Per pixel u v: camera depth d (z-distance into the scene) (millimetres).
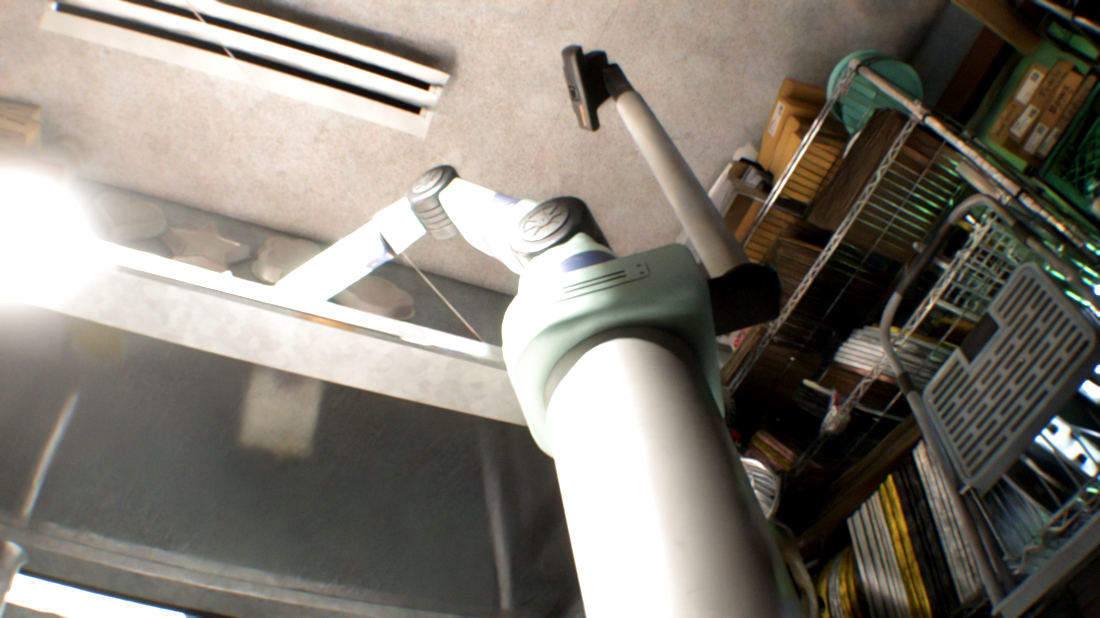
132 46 1869
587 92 1433
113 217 2065
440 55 2231
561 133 2465
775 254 2175
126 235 2082
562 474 691
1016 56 2033
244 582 1259
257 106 2215
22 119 1893
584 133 2478
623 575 554
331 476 1130
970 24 2221
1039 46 1986
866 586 1486
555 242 945
